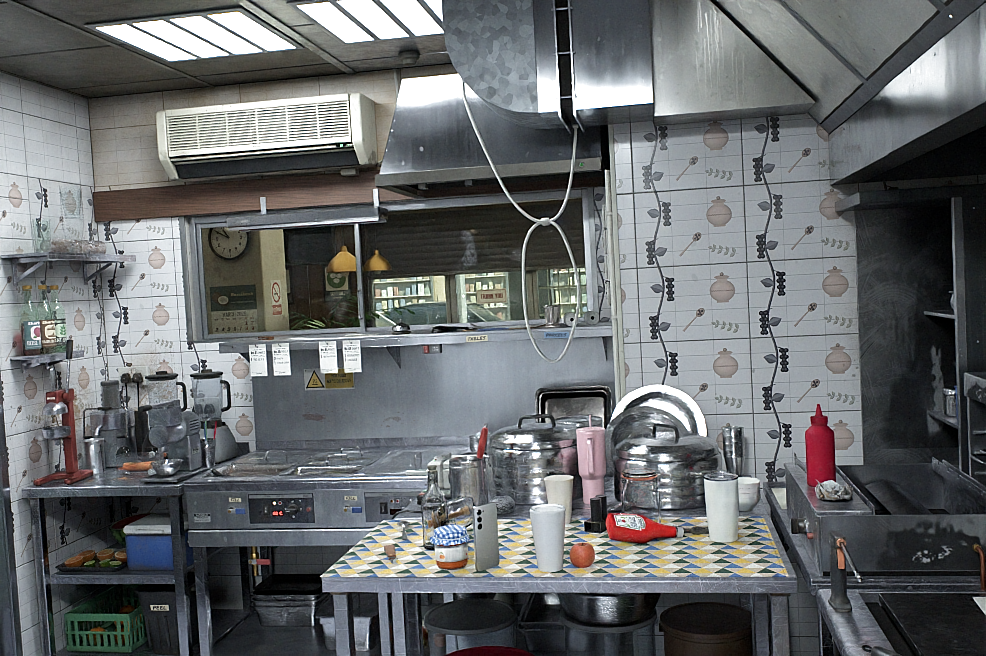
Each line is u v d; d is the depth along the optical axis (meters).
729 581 2.281
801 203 3.369
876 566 2.316
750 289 3.415
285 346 4.102
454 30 3.163
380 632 3.728
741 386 3.439
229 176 4.382
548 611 4.102
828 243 3.361
